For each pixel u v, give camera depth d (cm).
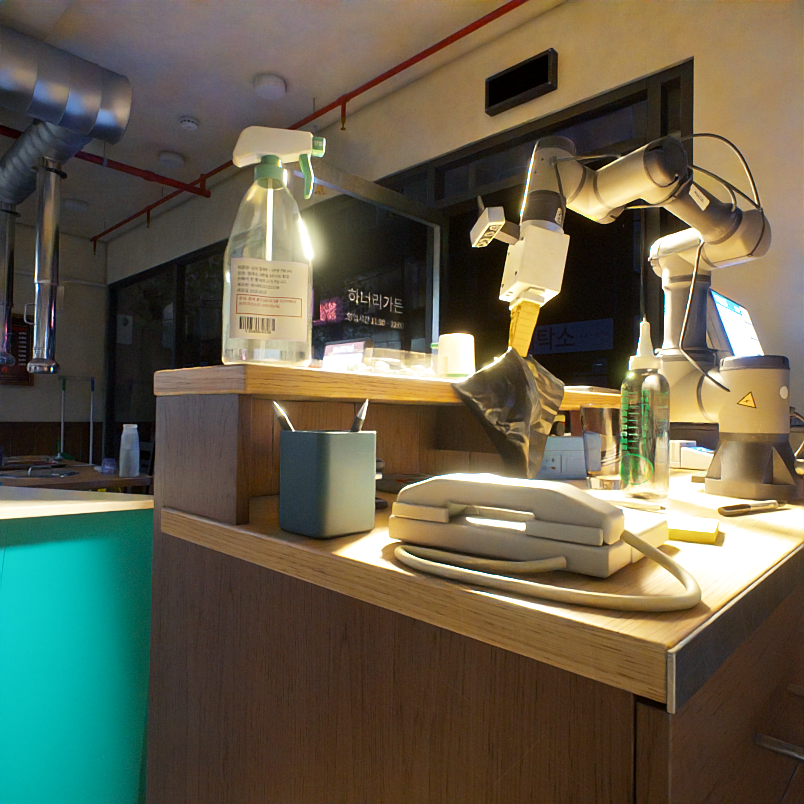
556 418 127.4
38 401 550.0
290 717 49.8
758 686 41.6
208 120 344.1
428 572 40.3
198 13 252.2
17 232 538.3
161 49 277.6
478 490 45.5
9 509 99.0
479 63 271.7
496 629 35.1
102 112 251.3
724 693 35.4
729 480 83.4
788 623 49.2
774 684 45.3
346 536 52.5
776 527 60.3
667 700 28.2
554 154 84.7
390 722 41.6
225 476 58.4
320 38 267.6
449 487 47.1
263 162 63.1
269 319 60.8
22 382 539.5
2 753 103.9
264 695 52.6
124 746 132.9
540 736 33.4
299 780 48.7
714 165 200.5
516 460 77.3
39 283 293.9
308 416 83.5
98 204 487.0
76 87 241.5
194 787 61.0
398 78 298.3
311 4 245.5
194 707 61.5
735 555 47.5
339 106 326.2
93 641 123.7
